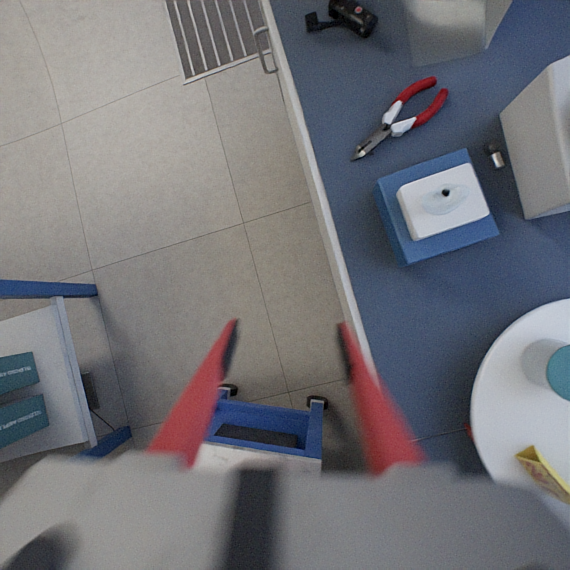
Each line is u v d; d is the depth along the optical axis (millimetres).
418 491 50
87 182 1285
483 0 526
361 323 546
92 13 1297
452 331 522
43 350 1050
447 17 532
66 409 1034
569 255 499
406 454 79
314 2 564
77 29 1306
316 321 1147
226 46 1212
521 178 495
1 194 1343
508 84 516
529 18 516
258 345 1175
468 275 520
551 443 450
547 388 414
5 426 909
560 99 416
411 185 453
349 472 1121
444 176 446
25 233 1322
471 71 525
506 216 513
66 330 1078
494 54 521
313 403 1037
